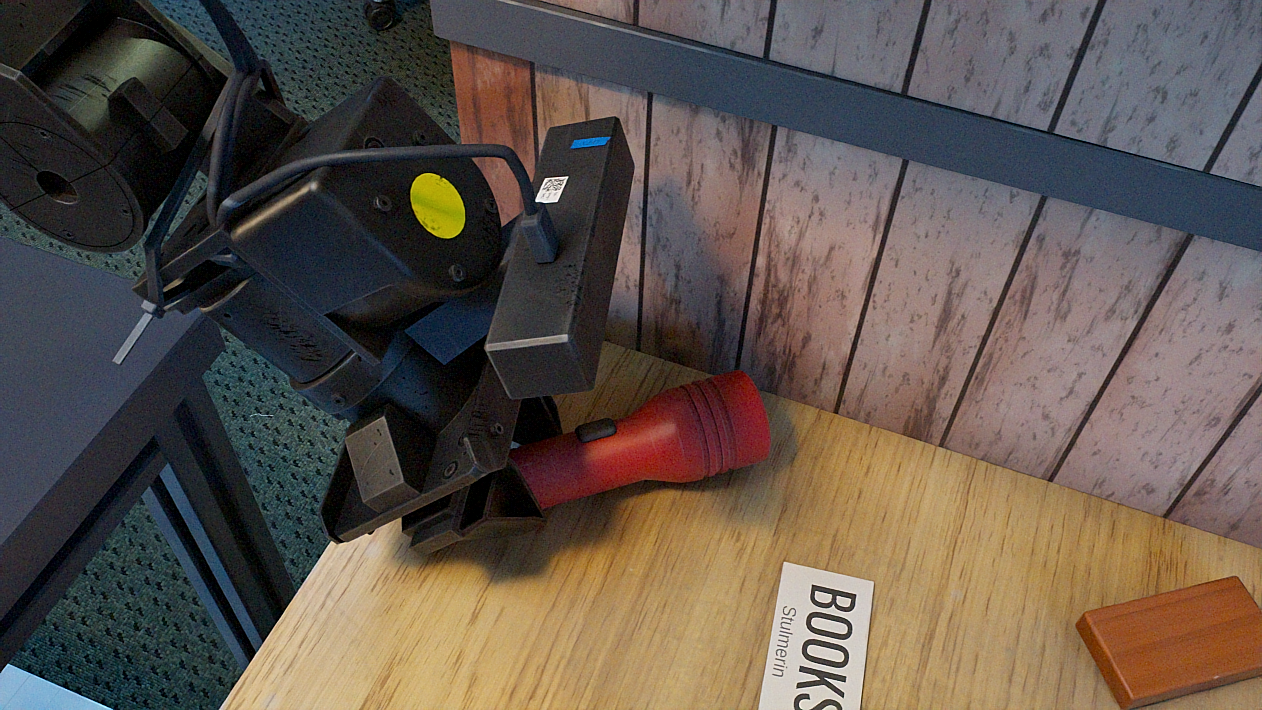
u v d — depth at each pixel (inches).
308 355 16.30
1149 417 18.50
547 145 16.79
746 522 19.91
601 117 18.23
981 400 19.70
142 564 49.10
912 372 19.84
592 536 19.65
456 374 17.37
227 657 46.43
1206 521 19.79
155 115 14.43
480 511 17.56
